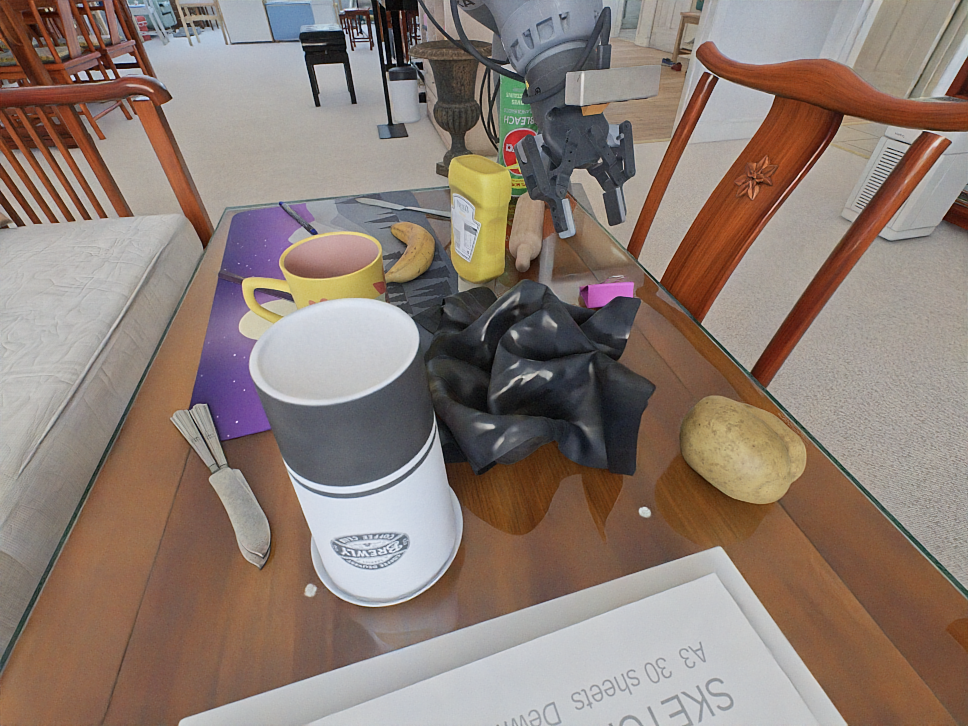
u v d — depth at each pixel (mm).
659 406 398
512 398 336
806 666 250
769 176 538
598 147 466
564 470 349
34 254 878
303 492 206
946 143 381
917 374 1210
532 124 675
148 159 2674
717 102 2668
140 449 368
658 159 2560
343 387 173
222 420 381
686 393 409
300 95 3973
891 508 916
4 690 246
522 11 417
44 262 850
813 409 1120
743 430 288
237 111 3553
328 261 436
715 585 260
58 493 547
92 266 844
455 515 302
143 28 7146
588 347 353
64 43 3211
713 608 251
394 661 242
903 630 262
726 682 225
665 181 691
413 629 266
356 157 2654
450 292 527
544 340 349
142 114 963
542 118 452
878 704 237
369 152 2722
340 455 179
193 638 264
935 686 242
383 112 3469
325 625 269
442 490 246
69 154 996
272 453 364
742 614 249
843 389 1171
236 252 608
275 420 176
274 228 663
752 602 263
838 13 2487
